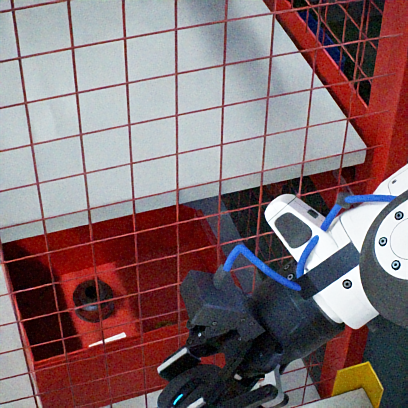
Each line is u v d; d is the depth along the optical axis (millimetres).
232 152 1000
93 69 1108
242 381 789
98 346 1237
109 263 1544
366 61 3076
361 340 1247
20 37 1158
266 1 1327
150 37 1161
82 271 1529
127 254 1548
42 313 1461
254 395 744
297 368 1398
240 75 1104
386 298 606
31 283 1507
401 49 915
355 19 3269
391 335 2226
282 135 1023
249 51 1142
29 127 832
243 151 1001
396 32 917
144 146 1004
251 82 1094
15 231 921
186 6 1217
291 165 980
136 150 999
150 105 1057
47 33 1165
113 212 949
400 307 600
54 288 990
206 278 739
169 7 1215
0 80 1089
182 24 1184
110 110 1049
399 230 604
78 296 1445
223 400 769
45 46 1143
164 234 1549
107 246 1517
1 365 1388
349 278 722
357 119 1111
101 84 1086
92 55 1130
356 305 728
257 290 771
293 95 1077
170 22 1187
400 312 602
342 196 743
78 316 1456
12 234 922
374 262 609
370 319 752
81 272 1527
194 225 1556
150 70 1108
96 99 1064
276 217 743
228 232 1609
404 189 716
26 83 1085
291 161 991
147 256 1557
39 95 1068
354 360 1277
